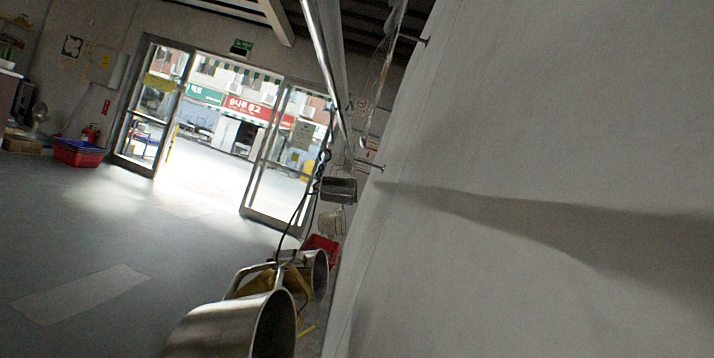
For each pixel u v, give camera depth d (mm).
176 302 990
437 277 146
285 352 156
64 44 2734
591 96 78
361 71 2394
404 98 854
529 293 77
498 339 82
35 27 2702
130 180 2296
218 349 114
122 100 2667
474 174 146
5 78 1646
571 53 95
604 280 56
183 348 119
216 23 2545
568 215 73
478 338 92
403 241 246
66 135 2708
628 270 51
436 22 659
